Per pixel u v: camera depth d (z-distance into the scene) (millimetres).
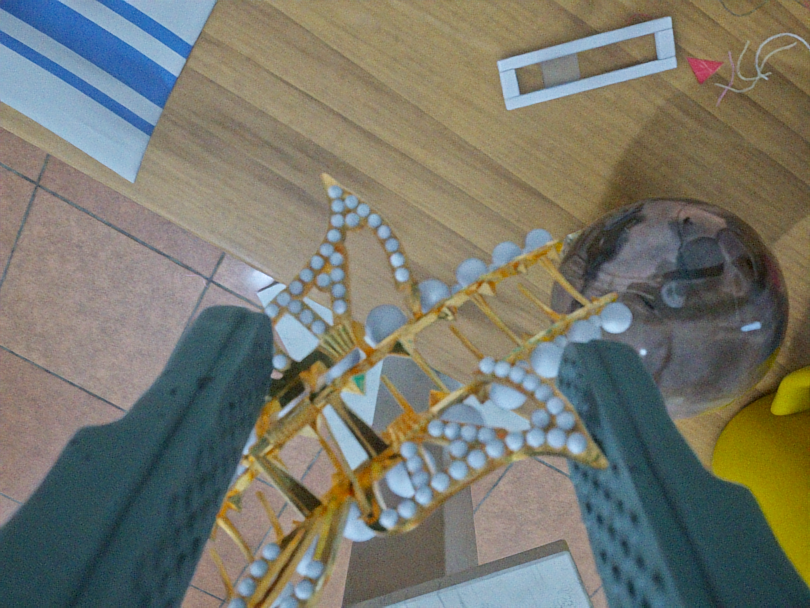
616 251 191
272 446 102
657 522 65
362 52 245
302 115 254
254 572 97
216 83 251
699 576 59
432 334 285
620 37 235
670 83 245
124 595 53
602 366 93
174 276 1076
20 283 1090
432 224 268
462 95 249
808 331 278
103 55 248
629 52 242
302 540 98
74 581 51
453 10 239
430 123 253
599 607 1293
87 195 1032
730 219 190
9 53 248
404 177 261
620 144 253
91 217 1045
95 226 1050
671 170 256
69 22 244
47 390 1162
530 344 115
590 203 262
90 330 1116
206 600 1324
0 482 1239
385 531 91
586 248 202
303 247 273
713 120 249
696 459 75
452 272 274
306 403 102
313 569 91
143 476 64
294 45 245
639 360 96
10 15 244
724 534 63
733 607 55
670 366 182
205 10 240
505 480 1193
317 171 262
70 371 1146
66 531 56
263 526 1251
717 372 181
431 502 90
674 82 245
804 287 271
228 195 266
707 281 177
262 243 273
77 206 1039
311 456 1190
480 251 271
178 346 89
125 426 70
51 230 1055
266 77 249
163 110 255
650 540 64
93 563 54
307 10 241
